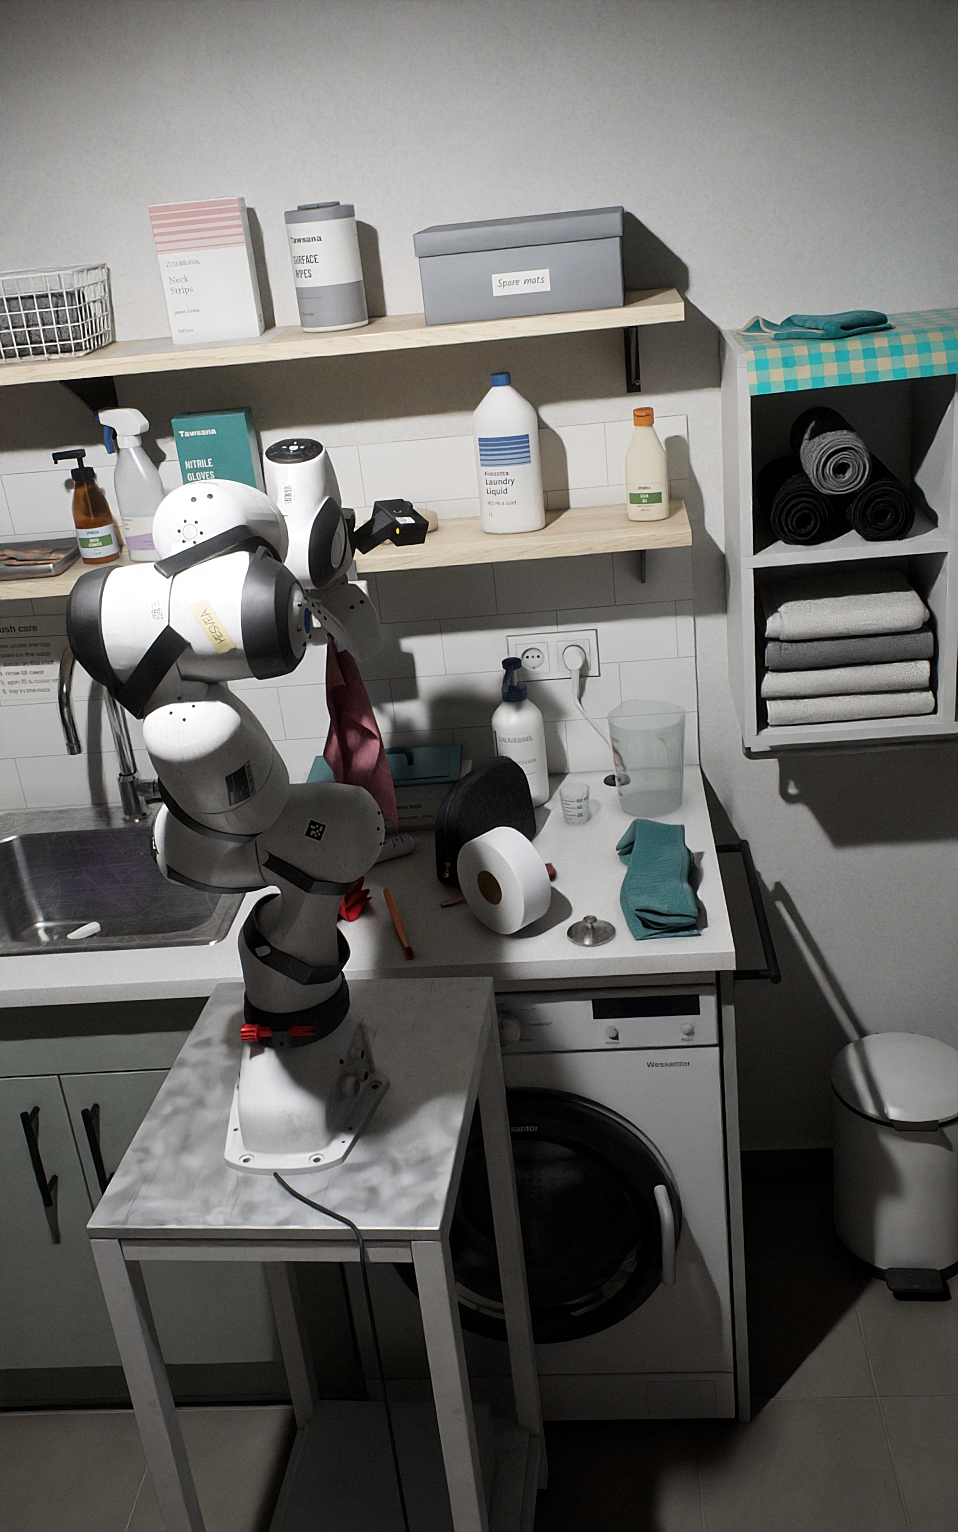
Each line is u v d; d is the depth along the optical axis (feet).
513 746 7.495
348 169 6.858
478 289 6.399
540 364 7.162
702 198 6.804
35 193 7.002
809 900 8.293
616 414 7.236
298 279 6.628
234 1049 5.718
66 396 7.393
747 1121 8.959
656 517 6.968
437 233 6.309
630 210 6.846
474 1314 7.014
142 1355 5.048
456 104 6.712
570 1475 7.224
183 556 4.087
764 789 8.025
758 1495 7.014
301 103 6.756
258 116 6.792
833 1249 8.472
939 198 6.737
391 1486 6.314
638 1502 7.045
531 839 7.312
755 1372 7.699
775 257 6.888
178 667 4.077
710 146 6.711
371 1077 5.388
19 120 6.873
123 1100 6.836
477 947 6.364
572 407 7.236
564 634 7.691
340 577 5.917
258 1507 7.243
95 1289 7.339
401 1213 4.726
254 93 6.753
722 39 6.530
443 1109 5.214
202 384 7.319
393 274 7.037
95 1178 7.042
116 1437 7.739
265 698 7.981
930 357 6.089
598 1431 7.450
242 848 4.795
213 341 6.788
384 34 6.615
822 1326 7.944
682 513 7.066
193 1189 4.951
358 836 4.819
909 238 6.815
